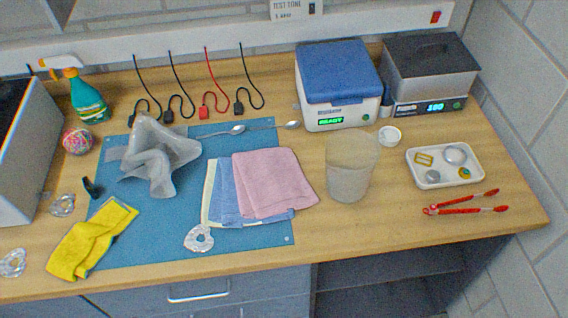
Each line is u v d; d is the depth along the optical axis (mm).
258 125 1063
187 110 1114
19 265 825
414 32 1192
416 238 840
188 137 1044
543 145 921
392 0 1079
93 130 1076
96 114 1064
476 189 914
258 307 1085
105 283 798
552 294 949
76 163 1003
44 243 860
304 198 894
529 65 934
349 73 984
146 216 893
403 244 836
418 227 856
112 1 986
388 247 838
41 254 843
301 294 1048
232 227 862
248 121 1074
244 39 1070
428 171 924
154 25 1038
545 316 985
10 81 969
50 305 882
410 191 916
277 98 1133
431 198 902
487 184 922
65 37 1019
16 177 854
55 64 932
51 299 855
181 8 1030
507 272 1133
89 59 1051
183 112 1109
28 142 915
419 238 840
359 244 836
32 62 1033
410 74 954
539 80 907
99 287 801
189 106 1124
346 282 1203
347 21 1069
